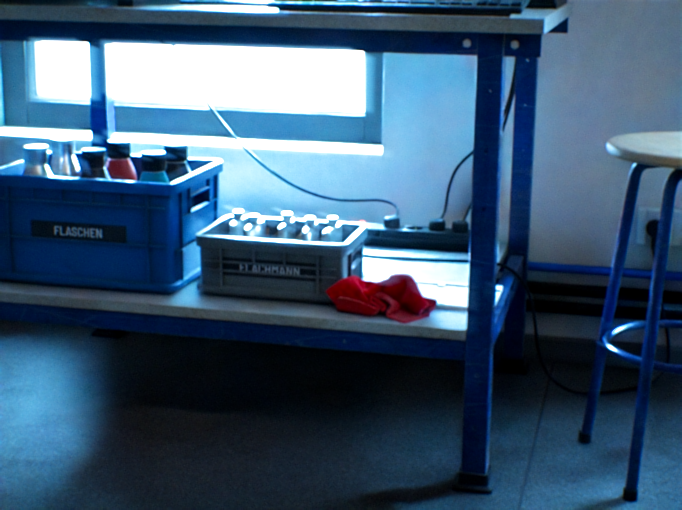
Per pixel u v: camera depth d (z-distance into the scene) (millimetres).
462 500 2174
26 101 3265
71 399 2640
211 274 2337
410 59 2860
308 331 2232
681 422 2555
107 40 2192
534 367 2886
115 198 2327
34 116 3269
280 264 2299
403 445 2415
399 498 2179
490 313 2135
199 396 2668
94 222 2349
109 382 2747
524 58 2683
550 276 2899
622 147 2140
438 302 2297
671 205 2105
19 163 2504
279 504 2149
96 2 2377
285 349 2993
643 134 2305
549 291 2862
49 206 2364
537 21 1982
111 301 2307
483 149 2073
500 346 2957
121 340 3046
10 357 2907
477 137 2070
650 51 2730
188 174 2389
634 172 2267
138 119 3201
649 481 2264
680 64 2721
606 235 2846
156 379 2770
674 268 2826
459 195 2907
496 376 2820
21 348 2974
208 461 2327
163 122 3186
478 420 2185
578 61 2771
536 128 2828
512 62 2807
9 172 2466
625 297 2823
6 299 2360
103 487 2208
